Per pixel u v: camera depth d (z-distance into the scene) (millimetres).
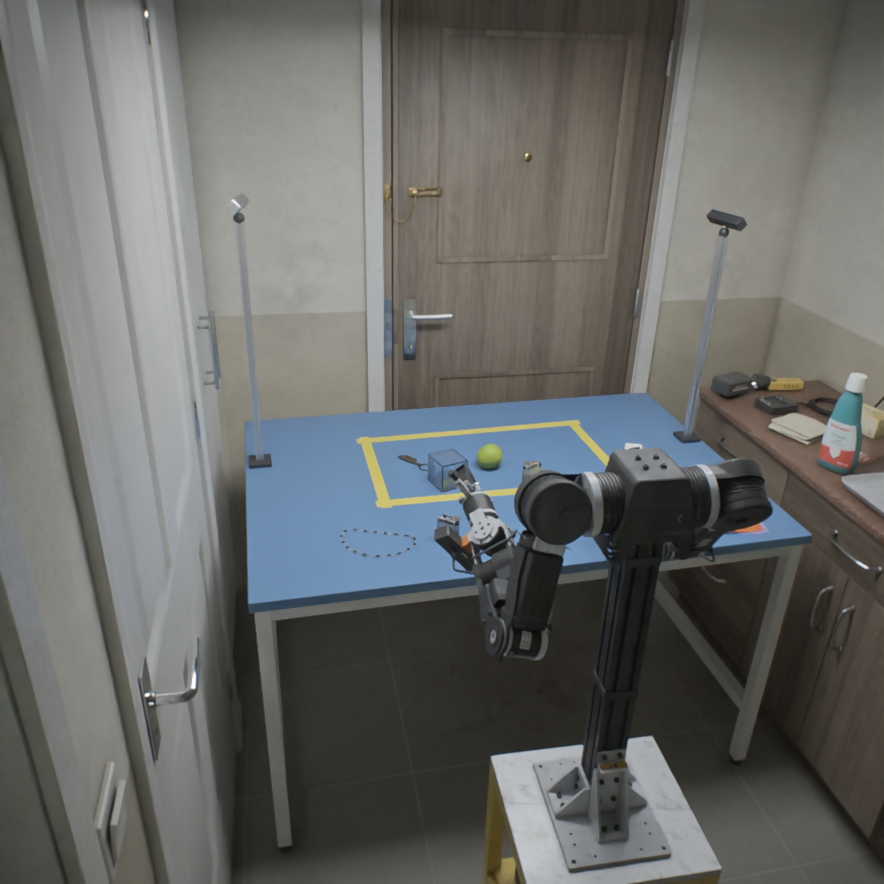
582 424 2422
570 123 2395
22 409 629
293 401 2610
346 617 2778
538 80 2322
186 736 1383
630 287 2676
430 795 2124
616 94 2385
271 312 2464
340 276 2458
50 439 697
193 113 2176
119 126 1159
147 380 1214
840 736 2001
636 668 1376
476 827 2040
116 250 1097
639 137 2457
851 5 2381
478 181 2416
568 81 2340
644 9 2295
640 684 2521
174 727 1246
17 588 552
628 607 1319
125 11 1260
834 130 2489
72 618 727
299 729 2317
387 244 2444
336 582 1672
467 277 2543
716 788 2169
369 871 1923
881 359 2357
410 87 2259
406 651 2630
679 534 1228
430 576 1701
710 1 2322
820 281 2600
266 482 2047
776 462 2189
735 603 2444
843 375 2522
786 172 2608
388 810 2078
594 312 2690
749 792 2160
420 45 2216
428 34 2208
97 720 789
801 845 2019
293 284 2439
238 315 2447
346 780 2160
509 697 2455
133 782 928
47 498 677
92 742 766
